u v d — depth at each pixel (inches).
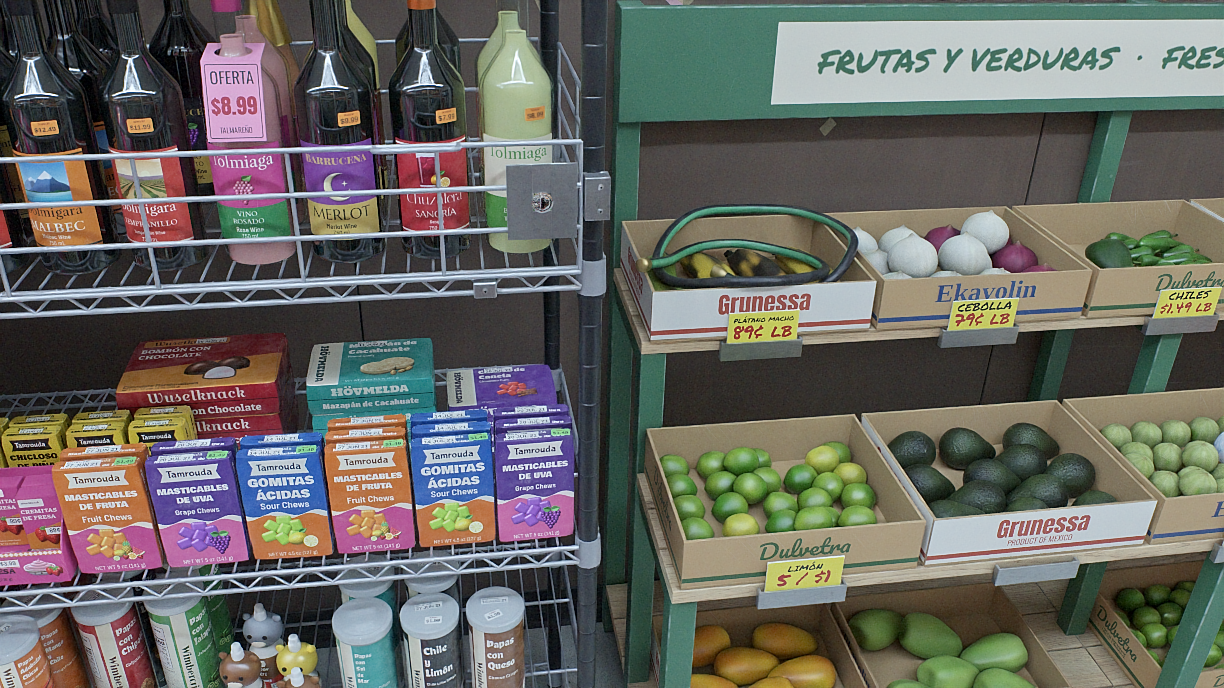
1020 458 62.57
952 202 73.07
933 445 63.94
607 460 77.80
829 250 67.25
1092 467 62.05
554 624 74.52
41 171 38.09
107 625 52.34
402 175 40.78
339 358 54.08
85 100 38.47
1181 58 67.63
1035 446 63.44
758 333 60.69
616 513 79.76
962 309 62.08
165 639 53.69
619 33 61.74
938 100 66.47
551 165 39.54
